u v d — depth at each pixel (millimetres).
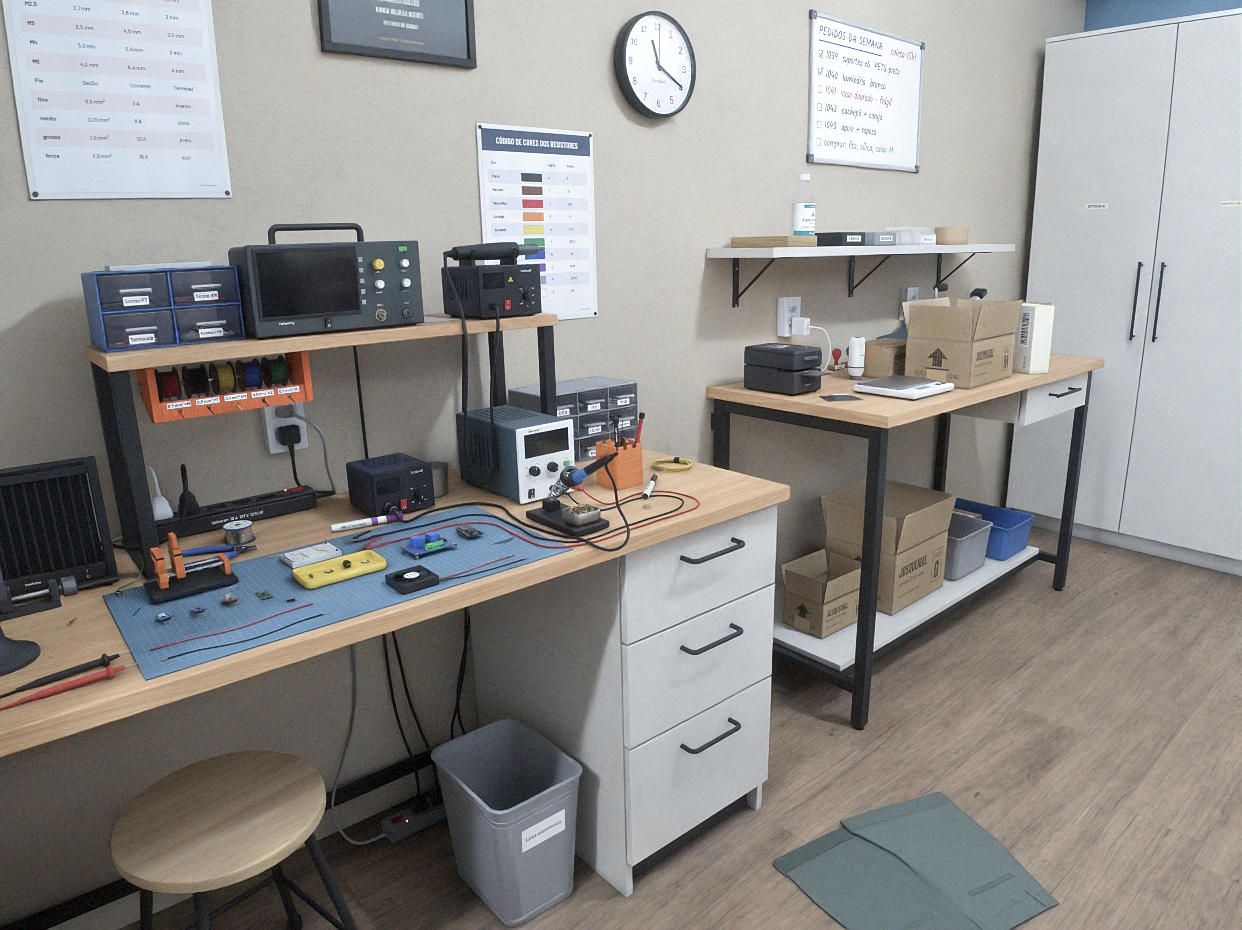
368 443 1717
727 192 2267
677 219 2164
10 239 1245
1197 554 3190
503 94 1765
